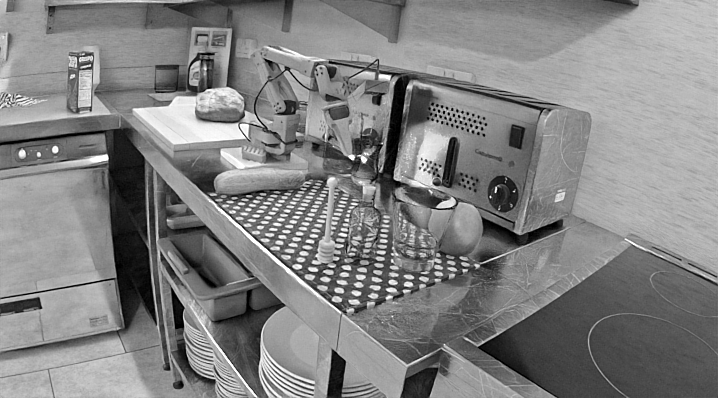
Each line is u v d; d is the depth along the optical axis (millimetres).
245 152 927
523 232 727
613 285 576
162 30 1931
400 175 916
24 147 1182
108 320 1557
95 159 1319
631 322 482
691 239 697
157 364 1532
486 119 744
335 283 538
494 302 538
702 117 649
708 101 633
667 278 612
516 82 974
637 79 746
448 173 842
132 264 1843
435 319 492
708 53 612
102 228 1434
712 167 647
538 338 445
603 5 767
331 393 611
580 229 827
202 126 1187
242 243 659
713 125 633
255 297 1080
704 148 656
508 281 595
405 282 560
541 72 919
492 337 443
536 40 912
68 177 1291
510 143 708
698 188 676
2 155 1124
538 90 933
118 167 2035
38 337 1366
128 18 1798
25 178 1161
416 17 1175
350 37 1404
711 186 653
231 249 696
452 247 617
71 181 1303
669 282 599
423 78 852
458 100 783
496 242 719
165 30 1941
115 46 1810
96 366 1432
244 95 1947
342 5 1093
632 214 798
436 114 843
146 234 1395
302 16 1596
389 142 947
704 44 614
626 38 745
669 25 664
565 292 547
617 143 806
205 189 786
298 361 779
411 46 1207
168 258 1079
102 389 1332
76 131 1290
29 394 1184
